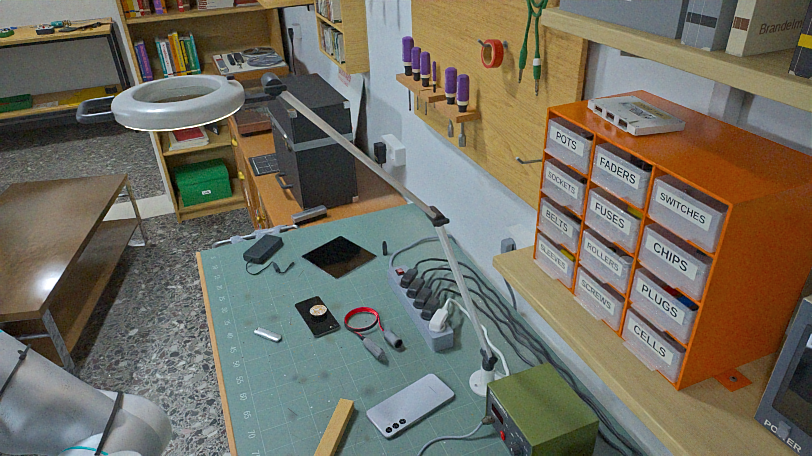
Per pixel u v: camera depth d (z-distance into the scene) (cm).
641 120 64.2
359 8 191.9
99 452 64.3
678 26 53.3
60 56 493.0
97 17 489.8
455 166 154.1
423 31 146.3
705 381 62.5
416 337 128.8
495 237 141.5
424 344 126.8
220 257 159.4
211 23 339.2
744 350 62.8
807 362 50.2
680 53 51.1
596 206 66.7
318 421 109.7
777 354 65.5
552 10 67.2
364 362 122.7
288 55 341.9
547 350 123.9
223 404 114.1
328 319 134.1
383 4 176.7
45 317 220.1
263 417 111.0
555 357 122.0
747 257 54.3
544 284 78.2
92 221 272.5
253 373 121.1
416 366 121.2
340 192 189.9
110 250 302.5
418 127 172.8
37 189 304.1
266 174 215.7
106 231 319.6
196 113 62.5
